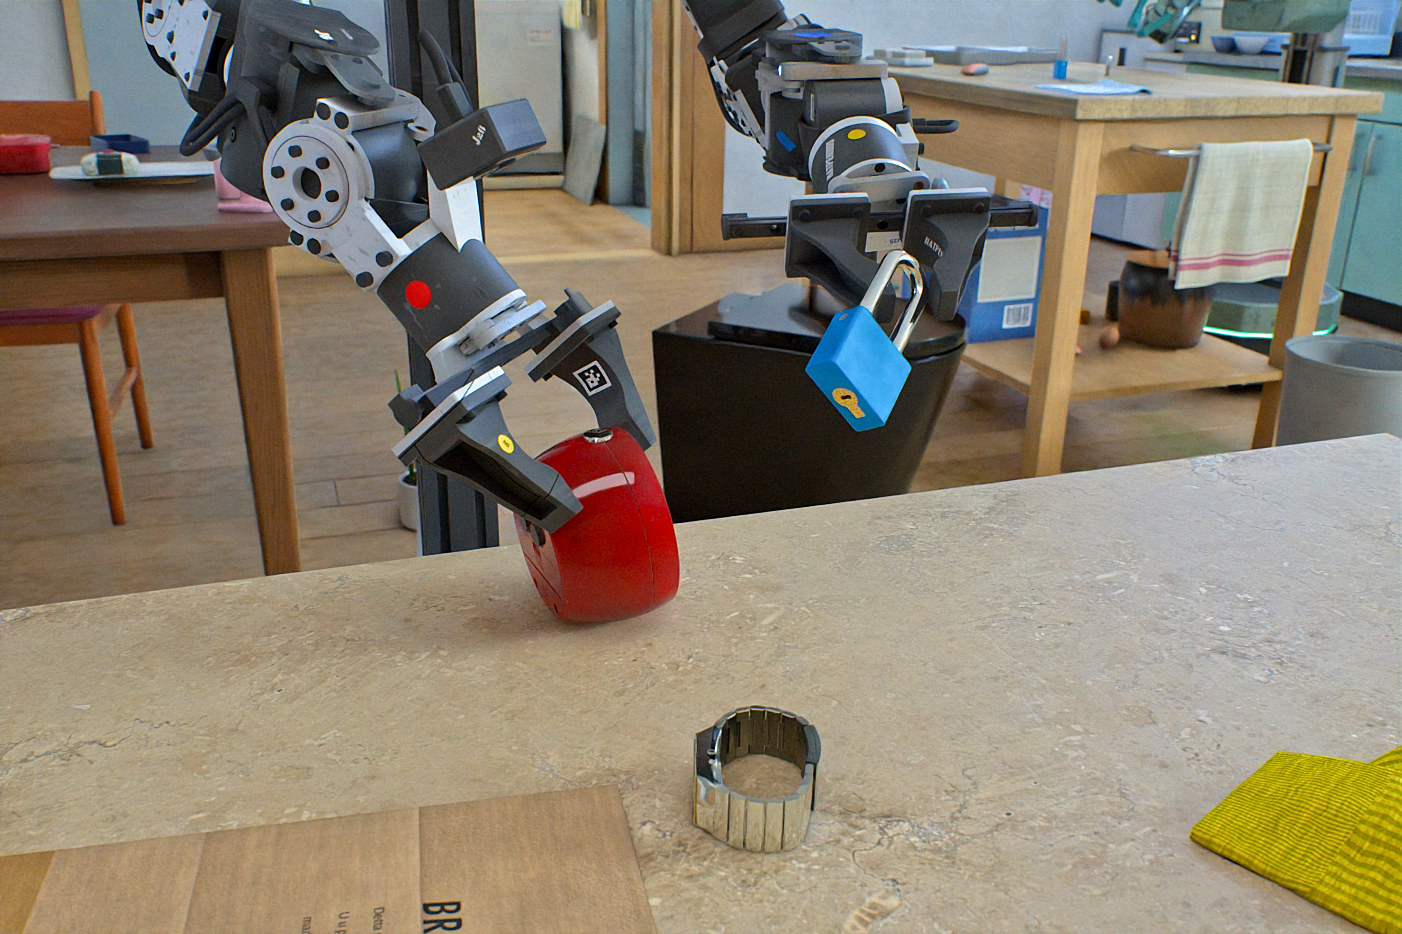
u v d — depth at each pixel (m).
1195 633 0.637
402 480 2.561
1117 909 0.445
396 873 0.450
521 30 6.479
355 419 3.178
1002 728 0.552
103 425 2.465
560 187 6.797
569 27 6.652
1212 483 0.832
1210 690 0.585
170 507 2.634
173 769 0.514
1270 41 4.650
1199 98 2.520
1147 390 2.790
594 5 6.159
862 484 2.357
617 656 0.606
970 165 2.885
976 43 5.320
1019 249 3.040
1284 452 0.890
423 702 0.564
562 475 0.598
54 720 0.546
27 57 4.168
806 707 0.566
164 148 2.302
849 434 2.298
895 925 0.435
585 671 0.592
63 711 0.553
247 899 0.436
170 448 2.962
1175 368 2.907
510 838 0.470
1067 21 5.430
